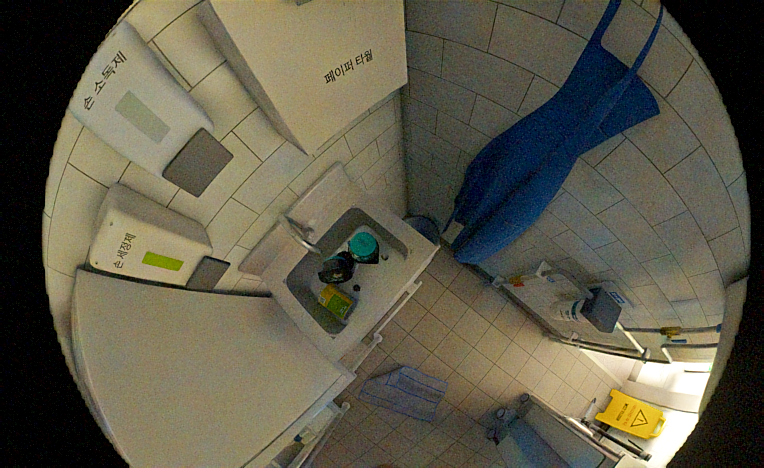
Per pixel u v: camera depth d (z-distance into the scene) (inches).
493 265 41.34
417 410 40.33
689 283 7.34
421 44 13.42
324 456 37.43
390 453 37.50
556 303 27.68
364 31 8.38
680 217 6.70
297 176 17.90
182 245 8.62
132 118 3.30
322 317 21.19
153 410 3.58
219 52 6.20
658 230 9.04
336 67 9.15
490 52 10.61
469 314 48.49
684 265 7.54
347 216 23.75
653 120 5.47
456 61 13.05
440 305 49.88
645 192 8.71
